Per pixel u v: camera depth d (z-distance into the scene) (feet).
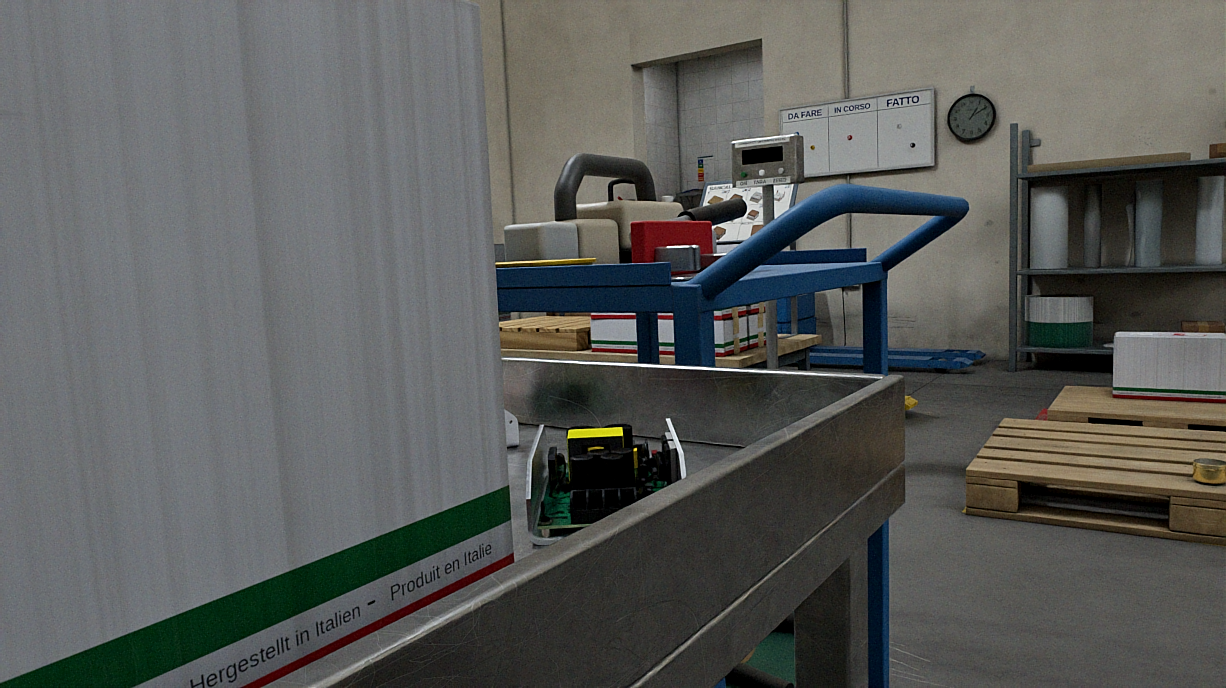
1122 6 16.010
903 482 1.829
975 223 18.069
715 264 2.314
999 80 17.441
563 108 24.112
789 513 1.302
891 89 18.744
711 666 1.099
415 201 1.057
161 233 0.790
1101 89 16.392
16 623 0.694
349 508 0.983
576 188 3.524
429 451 1.088
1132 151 16.219
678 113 30.804
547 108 24.448
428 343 1.082
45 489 0.711
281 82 0.892
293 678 0.604
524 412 2.436
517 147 25.290
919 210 2.763
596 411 2.281
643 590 0.954
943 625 5.907
